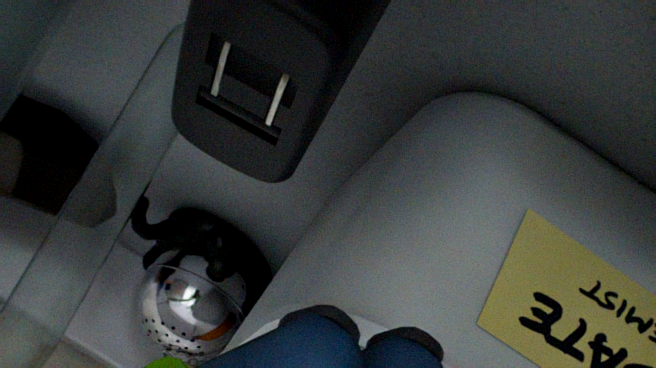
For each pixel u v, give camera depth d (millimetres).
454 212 265
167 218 439
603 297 273
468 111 282
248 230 429
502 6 261
